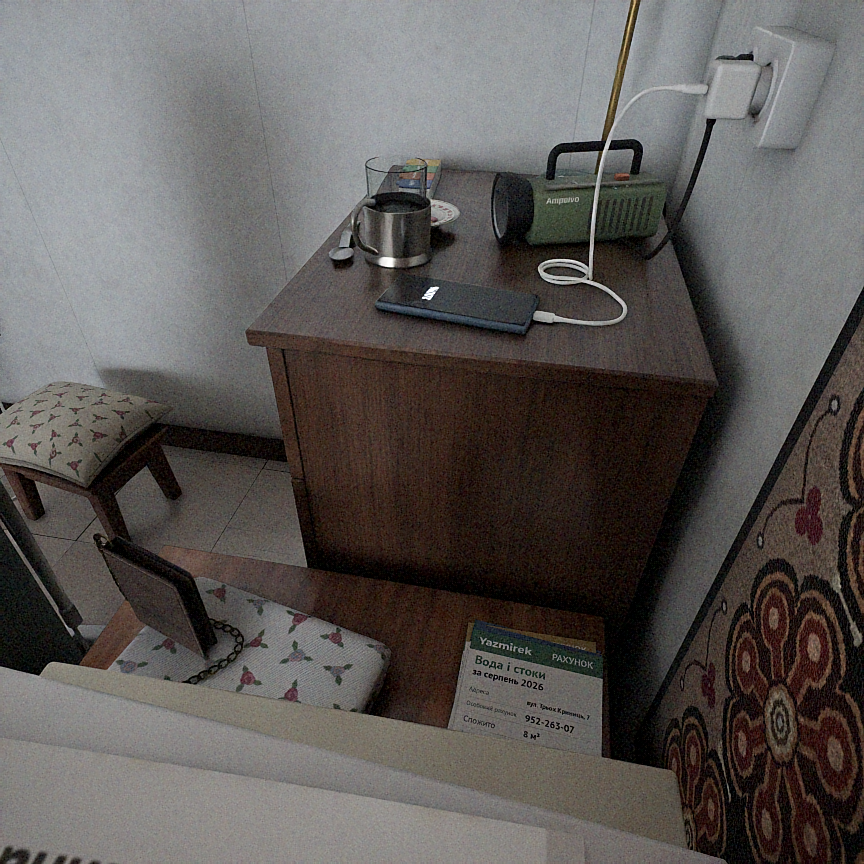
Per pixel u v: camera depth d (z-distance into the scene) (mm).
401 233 652
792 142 500
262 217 1135
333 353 558
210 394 1443
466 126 973
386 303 590
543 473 619
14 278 1334
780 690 395
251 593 734
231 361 1367
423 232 665
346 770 133
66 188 1174
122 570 574
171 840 118
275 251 1174
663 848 123
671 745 597
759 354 520
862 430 340
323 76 967
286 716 285
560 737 600
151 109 1050
